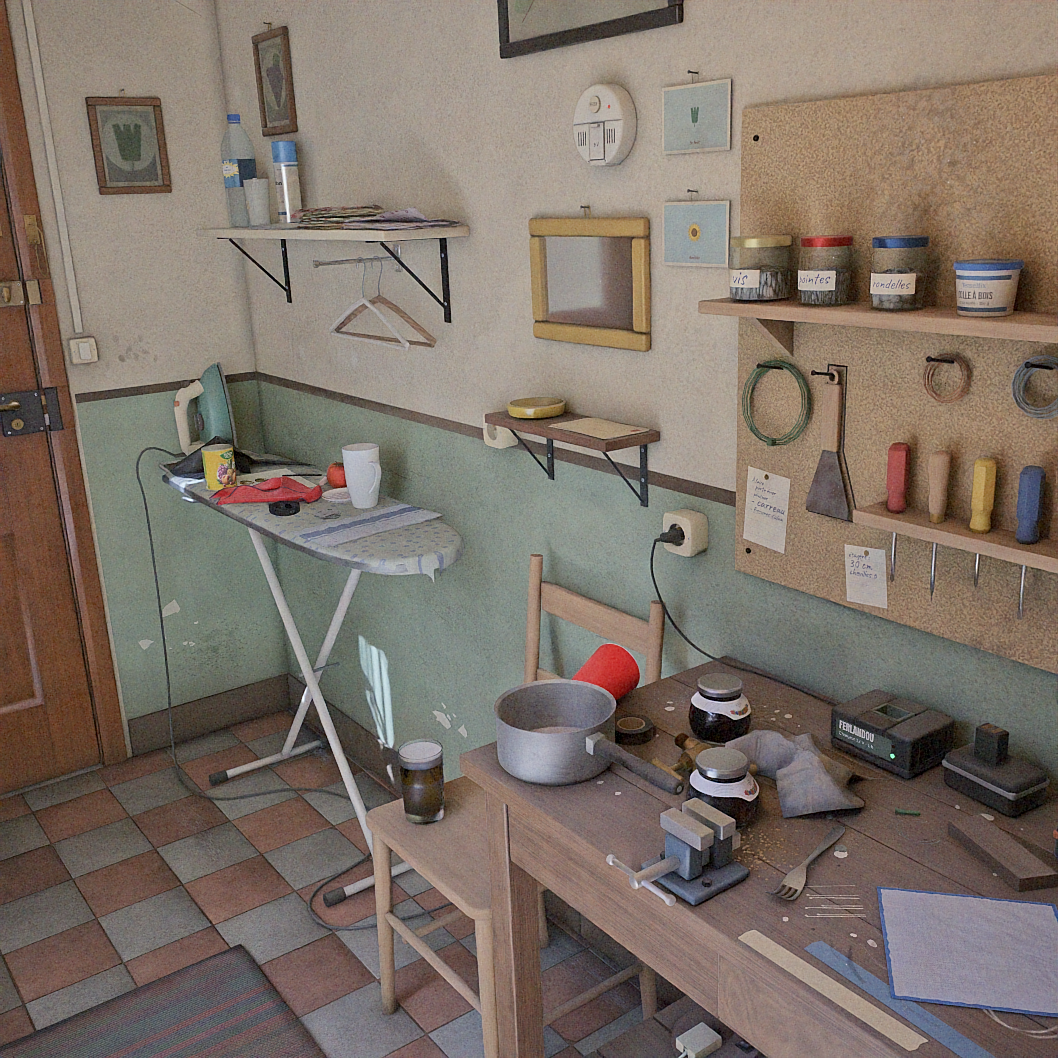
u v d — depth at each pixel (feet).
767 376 5.489
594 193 6.329
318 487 8.695
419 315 8.145
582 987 7.497
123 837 9.509
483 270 7.370
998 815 4.535
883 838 4.404
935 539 4.656
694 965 4.200
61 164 9.442
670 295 5.998
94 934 8.258
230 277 10.494
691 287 5.860
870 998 3.551
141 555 10.542
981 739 4.640
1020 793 4.478
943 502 4.698
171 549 10.702
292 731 10.313
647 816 4.620
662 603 6.081
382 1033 7.161
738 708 5.140
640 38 5.800
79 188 9.563
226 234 9.053
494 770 5.037
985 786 4.574
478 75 6.987
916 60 4.575
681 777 4.798
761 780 4.866
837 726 5.054
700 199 5.685
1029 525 4.387
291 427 10.407
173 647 10.922
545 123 6.554
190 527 10.769
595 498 6.883
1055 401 4.254
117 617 10.530
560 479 7.139
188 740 11.181
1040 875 4.041
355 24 8.048
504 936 5.351
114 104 9.541
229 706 11.381
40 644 10.168
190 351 10.416
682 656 6.516
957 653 4.983
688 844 4.087
